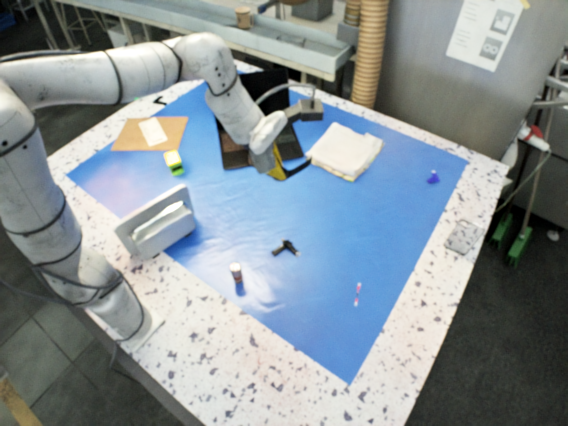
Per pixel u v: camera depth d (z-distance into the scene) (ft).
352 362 2.677
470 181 3.931
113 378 5.084
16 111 0.929
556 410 4.633
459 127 5.091
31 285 6.076
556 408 4.653
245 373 2.630
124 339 2.634
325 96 5.033
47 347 5.346
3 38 13.732
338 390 2.546
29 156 1.043
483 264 6.359
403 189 3.849
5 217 1.158
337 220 3.575
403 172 4.020
